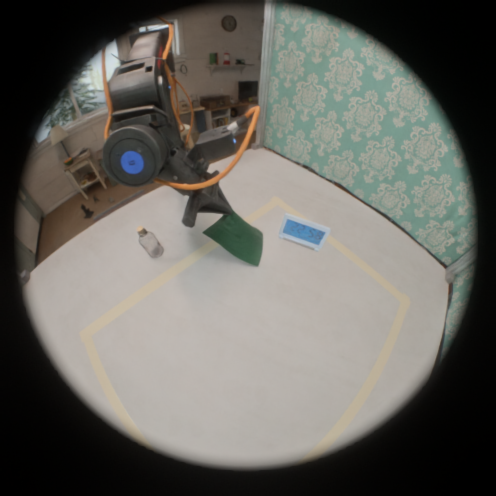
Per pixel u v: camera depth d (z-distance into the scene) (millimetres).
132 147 132
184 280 362
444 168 289
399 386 209
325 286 363
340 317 318
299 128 603
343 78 378
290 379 249
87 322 278
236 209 509
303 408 215
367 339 285
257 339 294
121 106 142
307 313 325
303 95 507
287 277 376
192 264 388
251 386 242
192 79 2089
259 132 719
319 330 303
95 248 400
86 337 257
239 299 342
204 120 2448
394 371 233
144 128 135
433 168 321
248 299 342
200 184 174
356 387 228
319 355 273
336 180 623
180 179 221
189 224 210
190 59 1832
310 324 311
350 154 523
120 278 353
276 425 197
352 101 403
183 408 209
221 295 346
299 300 343
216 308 328
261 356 275
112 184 1965
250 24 1815
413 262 403
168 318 309
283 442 175
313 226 391
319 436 176
